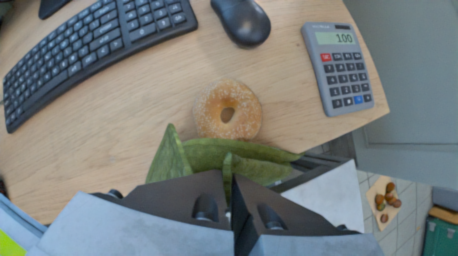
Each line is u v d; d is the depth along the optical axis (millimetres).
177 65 242
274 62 248
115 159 233
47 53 209
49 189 223
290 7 254
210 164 202
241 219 66
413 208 1041
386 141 564
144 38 228
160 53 242
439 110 307
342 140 871
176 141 158
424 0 232
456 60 210
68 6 237
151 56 241
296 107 247
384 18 403
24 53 228
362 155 730
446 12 184
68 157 228
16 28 227
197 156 203
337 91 234
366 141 682
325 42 235
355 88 236
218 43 246
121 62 239
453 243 624
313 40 234
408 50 363
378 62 507
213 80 243
